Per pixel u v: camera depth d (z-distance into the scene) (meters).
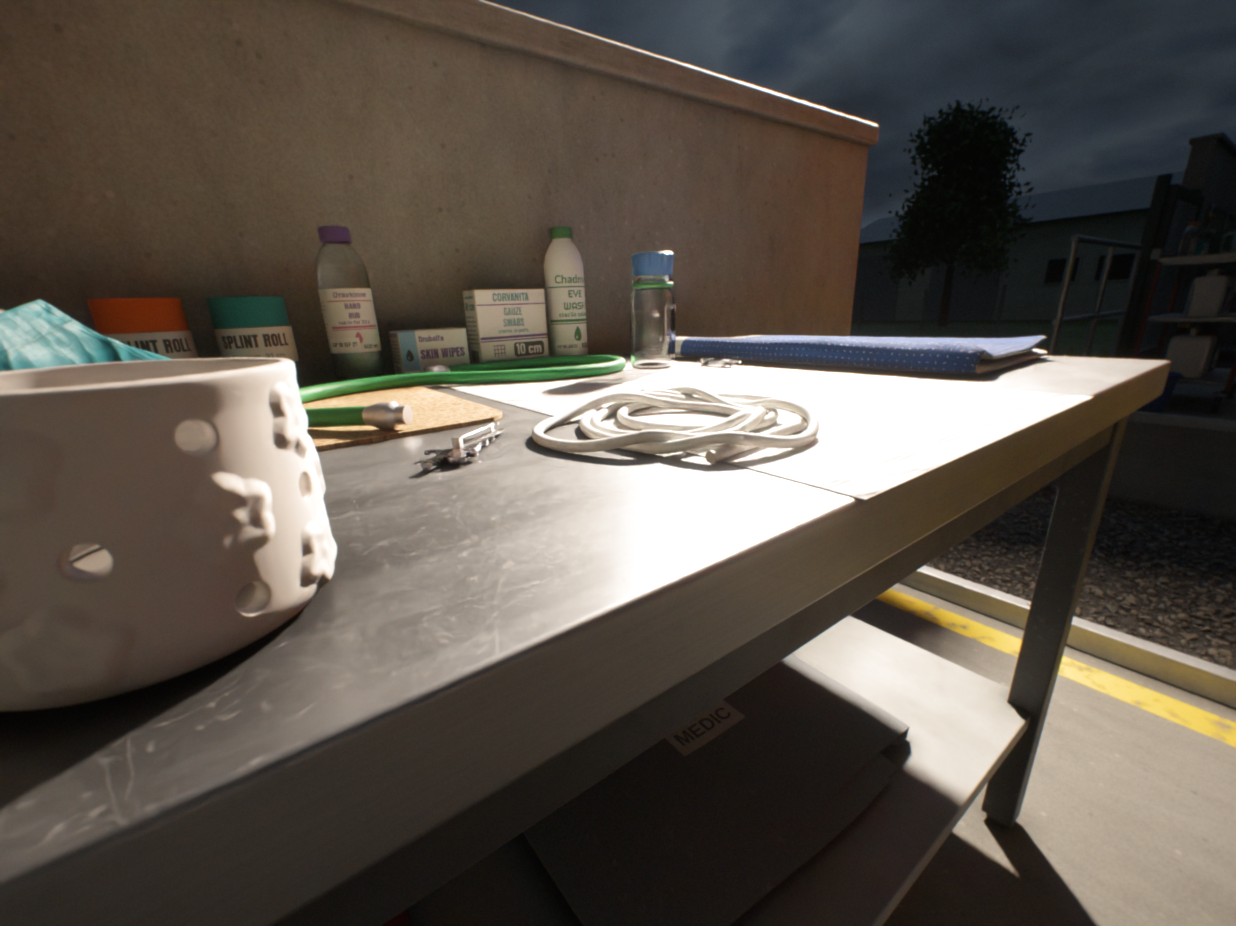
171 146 0.586
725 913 0.491
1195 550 2.619
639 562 0.174
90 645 0.109
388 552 0.189
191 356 0.559
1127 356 4.459
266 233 0.654
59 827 0.089
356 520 0.220
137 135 0.569
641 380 0.594
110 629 0.110
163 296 0.611
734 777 0.606
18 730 0.112
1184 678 1.051
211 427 0.119
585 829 0.553
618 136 0.914
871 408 0.395
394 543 0.196
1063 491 0.644
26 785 0.098
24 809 0.093
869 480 0.240
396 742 0.116
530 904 0.518
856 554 0.229
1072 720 0.992
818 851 0.547
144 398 0.107
